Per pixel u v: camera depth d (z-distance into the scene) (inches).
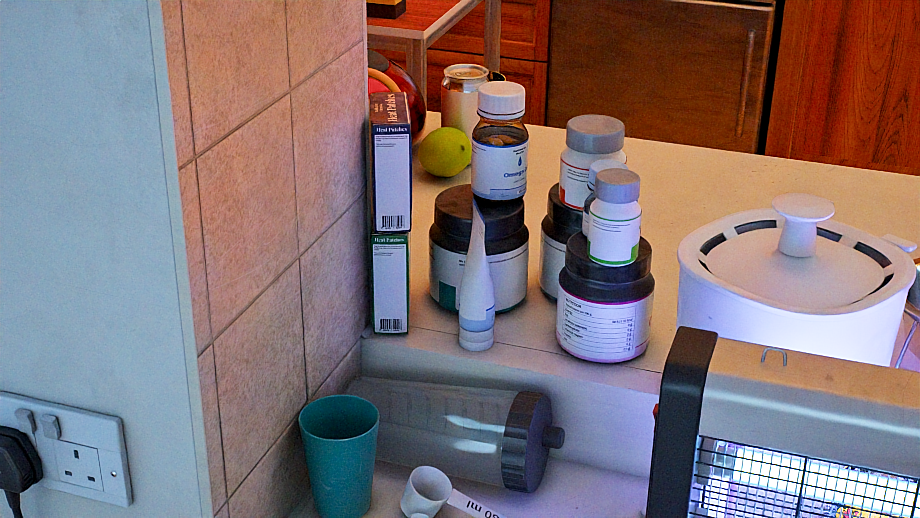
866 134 132.42
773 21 130.22
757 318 41.20
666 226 58.91
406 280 48.42
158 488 39.49
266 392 41.56
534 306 51.84
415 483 45.64
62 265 36.69
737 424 34.64
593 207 45.39
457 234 49.58
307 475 46.24
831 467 36.47
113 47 32.70
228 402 38.96
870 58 128.85
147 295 36.09
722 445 40.25
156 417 38.14
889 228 58.98
